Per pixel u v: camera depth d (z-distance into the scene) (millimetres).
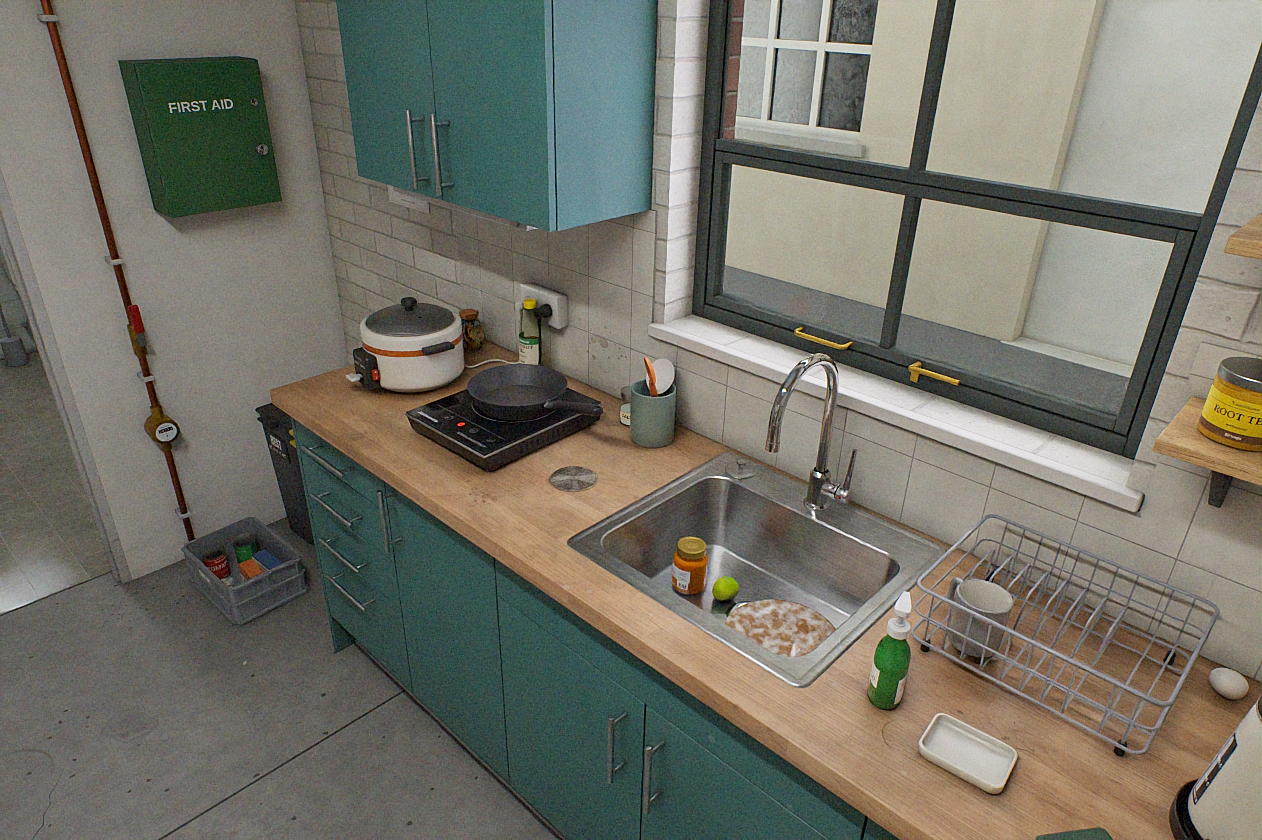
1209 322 1194
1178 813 1059
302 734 2304
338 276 3033
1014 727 1205
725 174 1839
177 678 2480
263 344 2938
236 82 2461
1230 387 1071
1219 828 992
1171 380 1251
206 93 2413
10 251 2342
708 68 1761
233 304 2815
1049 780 1124
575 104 1609
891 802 1089
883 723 1206
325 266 3008
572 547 1568
